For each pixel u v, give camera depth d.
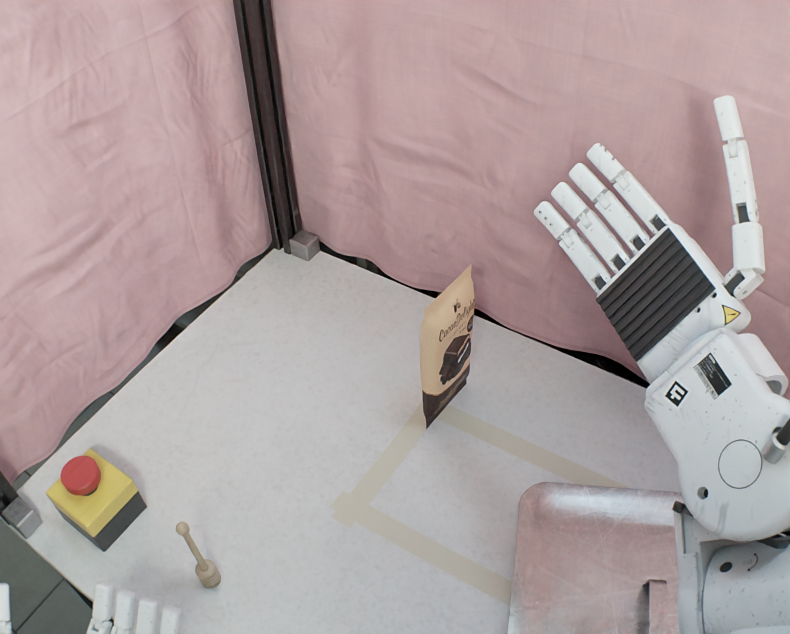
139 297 0.843
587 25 0.601
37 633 1.375
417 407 0.822
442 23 0.687
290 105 0.879
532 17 0.620
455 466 0.768
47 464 0.774
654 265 0.483
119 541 0.710
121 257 0.791
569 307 0.829
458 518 0.726
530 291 0.842
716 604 0.379
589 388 0.833
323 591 0.674
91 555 0.698
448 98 0.744
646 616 0.638
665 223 0.492
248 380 0.854
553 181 0.729
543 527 0.711
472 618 0.652
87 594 0.668
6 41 0.554
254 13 0.753
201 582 0.672
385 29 0.718
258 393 0.841
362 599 0.668
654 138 0.646
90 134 0.688
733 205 0.452
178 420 0.816
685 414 0.402
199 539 0.713
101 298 0.780
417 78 0.743
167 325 0.910
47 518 0.726
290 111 0.886
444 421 0.808
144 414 0.822
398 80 0.754
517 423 0.803
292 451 0.786
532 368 0.856
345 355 0.877
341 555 0.701
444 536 0.712
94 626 0.529
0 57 0.555
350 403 0.828
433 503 0.738
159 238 0.841
